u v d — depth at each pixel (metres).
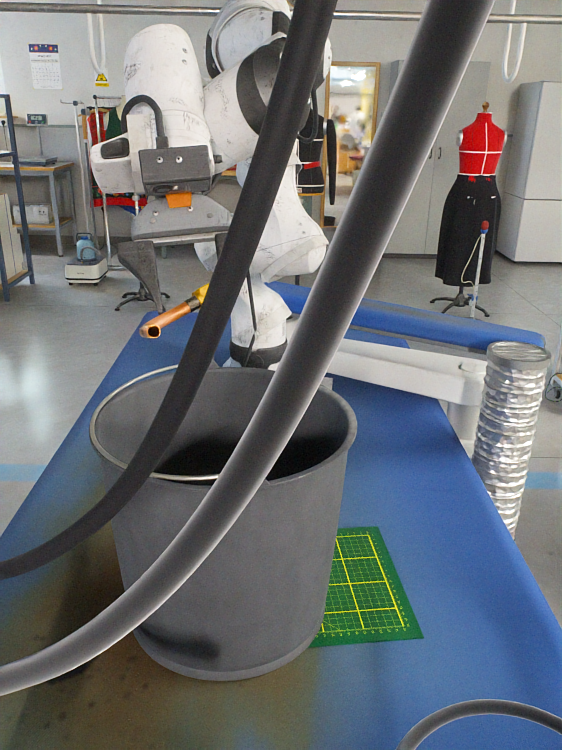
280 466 0.867
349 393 1.424
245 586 0.638
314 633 0.755
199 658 0.685
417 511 1.009
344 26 6.397
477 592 0.839
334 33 6.421
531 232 6.570
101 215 7.114
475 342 1.261
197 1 6.306
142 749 0.620
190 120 0.671
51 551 0.246
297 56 0.125
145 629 0.709
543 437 3.147
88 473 1.089
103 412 0.716
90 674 0.708
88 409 1.303
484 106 4.553
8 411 3.294
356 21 6.381
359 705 0.677
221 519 0.171
